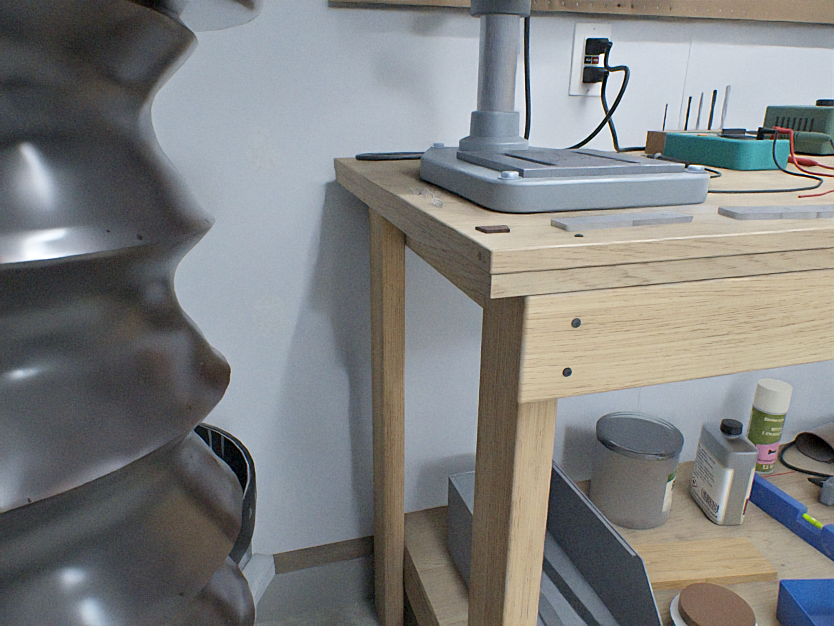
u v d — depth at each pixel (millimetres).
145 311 237
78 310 203
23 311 186
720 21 1119
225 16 237
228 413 1099
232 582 339
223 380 276
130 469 213
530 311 455
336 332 1107
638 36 1085
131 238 196
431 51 995
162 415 226
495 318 560
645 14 1049
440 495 1292
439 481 1279
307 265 1052
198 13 228
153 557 240
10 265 165
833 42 1202
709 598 926
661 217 515
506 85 768
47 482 187
